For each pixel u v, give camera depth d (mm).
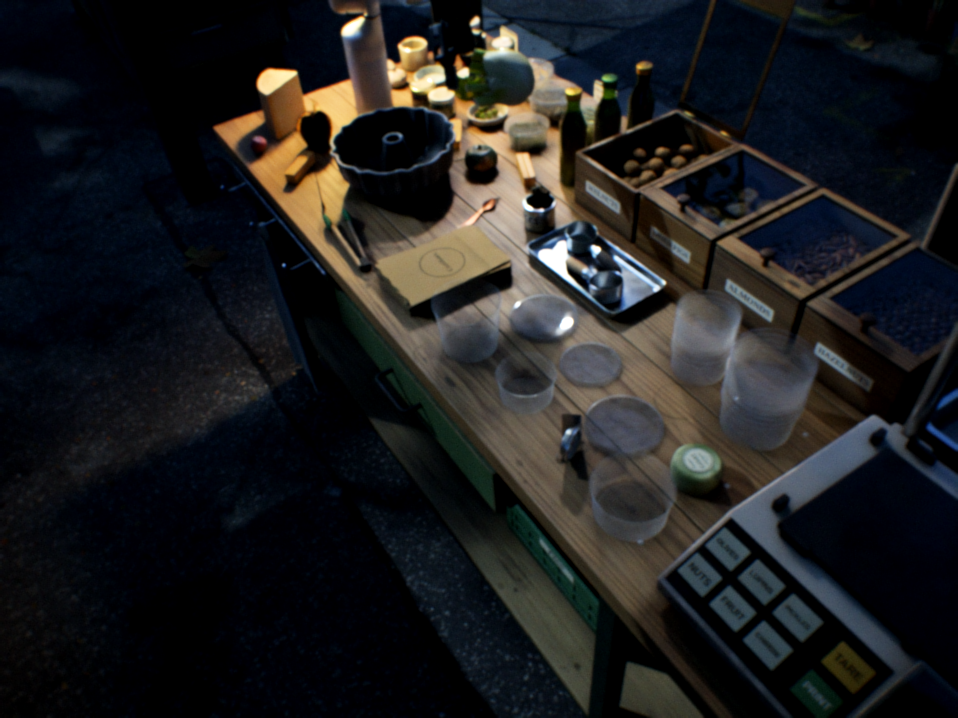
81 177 3443
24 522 2201
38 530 2179
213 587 2023
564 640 1580
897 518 955
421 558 2042
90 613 1995
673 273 1436
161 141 3098
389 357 1493
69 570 2085
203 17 3384
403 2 4542
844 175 3087
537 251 1506
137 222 3177
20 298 2889
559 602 1636
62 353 2670
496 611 1928
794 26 4004
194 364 2592
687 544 1059
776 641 899
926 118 3332
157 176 3408
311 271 2314
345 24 4376
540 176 1688
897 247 1277
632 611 999
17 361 2657
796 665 883
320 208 1658
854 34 3901
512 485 1172
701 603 954
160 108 2959
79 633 1959
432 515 2130
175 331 2710
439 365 1320
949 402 1116
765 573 937
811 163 3158
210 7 3376
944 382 967
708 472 1089
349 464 2267
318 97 1997
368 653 1875
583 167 1532
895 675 842
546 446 1188
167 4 3278
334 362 2163
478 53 1357
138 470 2302
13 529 2187
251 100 3832
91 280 2936
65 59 4296
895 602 882
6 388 2571
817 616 895
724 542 972
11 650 1939
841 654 867
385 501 2171
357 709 1787
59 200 3327
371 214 1632
